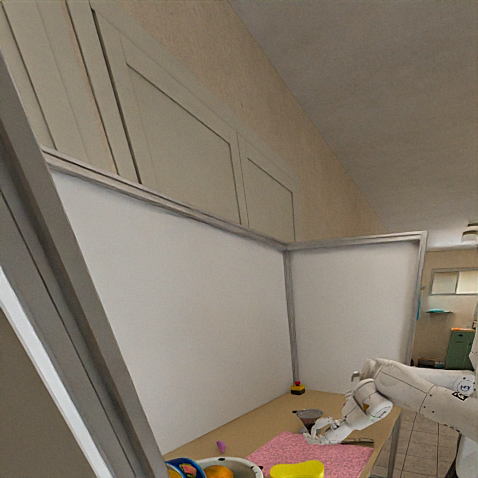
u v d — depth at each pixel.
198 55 0.983
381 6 1.068
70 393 0.122
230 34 1.089
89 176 0.628
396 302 1.329
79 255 0.116
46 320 0.110
